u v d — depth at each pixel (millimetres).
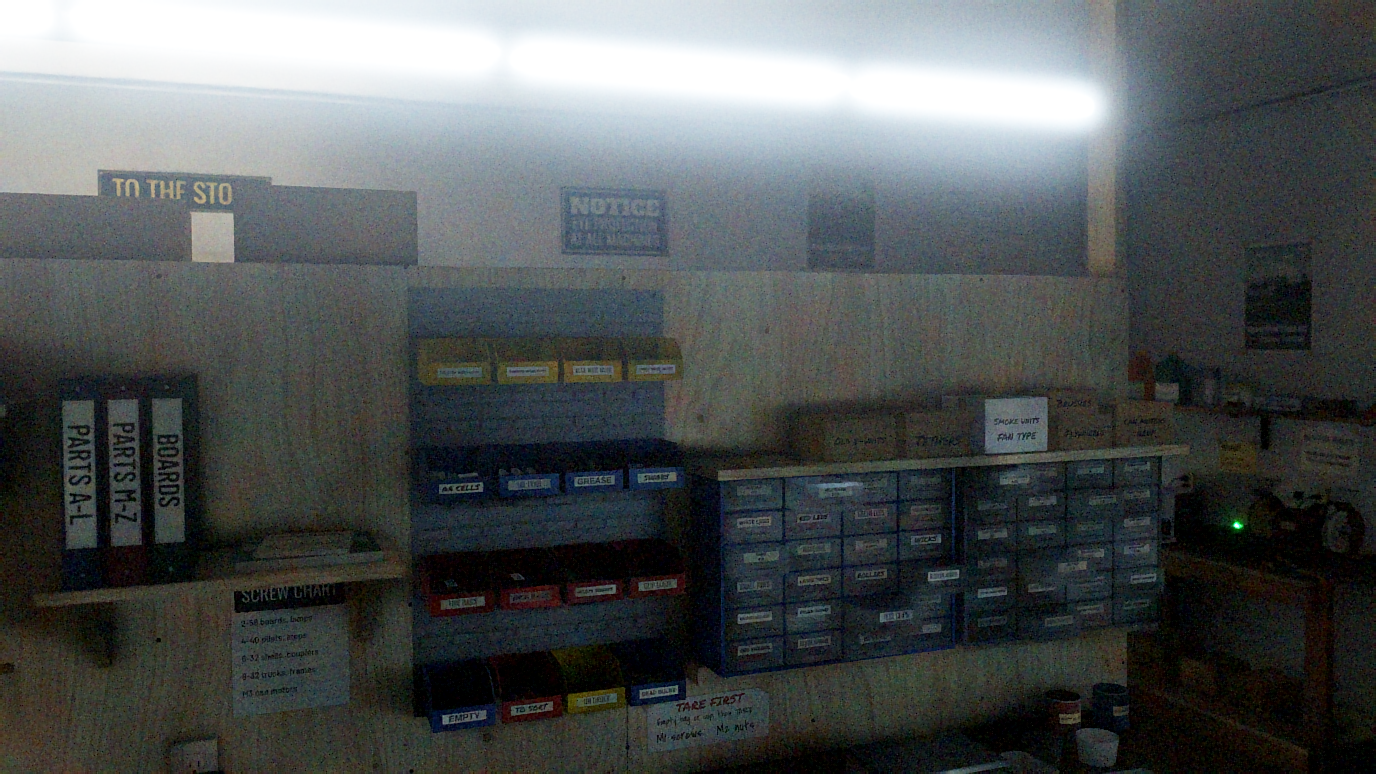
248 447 1836
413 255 2047
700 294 2121
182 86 4084
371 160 4486
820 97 3947
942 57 3804
